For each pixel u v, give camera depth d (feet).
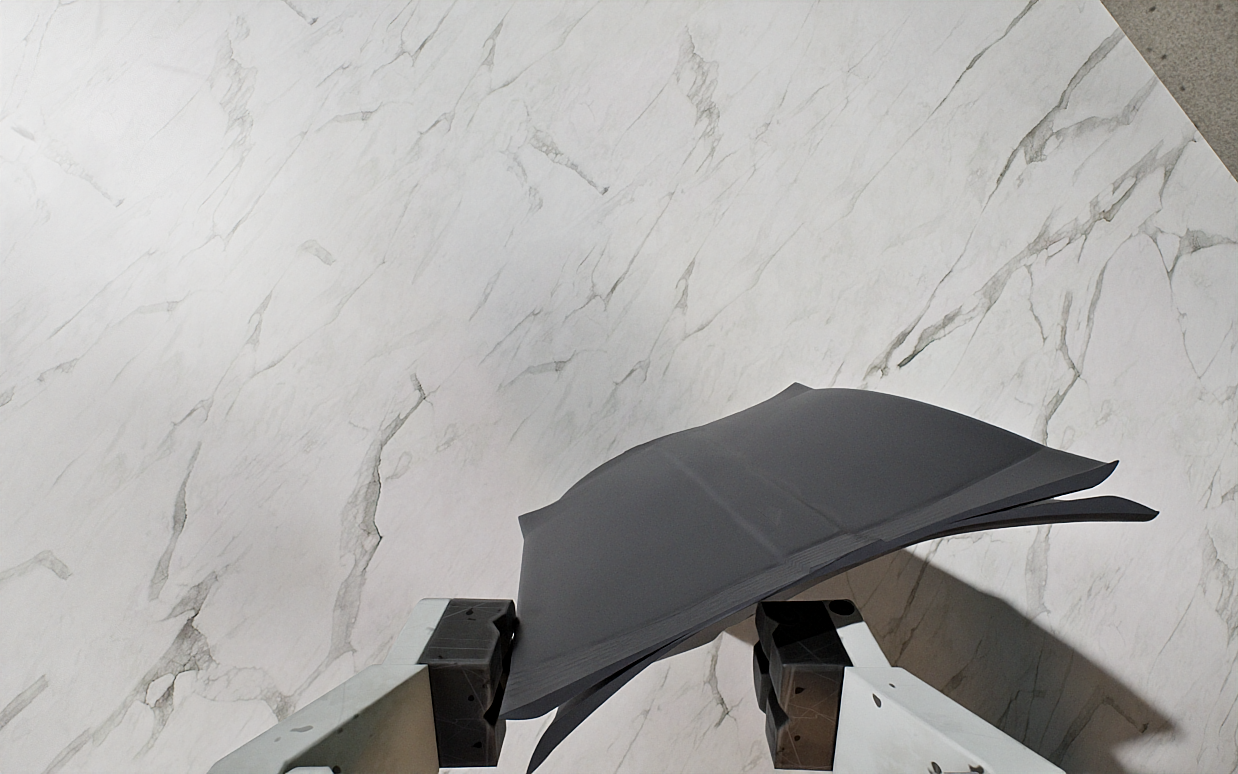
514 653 0.280
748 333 1.231
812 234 1.265
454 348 1.197
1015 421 1.237
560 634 0.287
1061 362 1.258
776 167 1.280
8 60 1.224
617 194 1.254
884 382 1.233
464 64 1.274
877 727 0.249
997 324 1.261
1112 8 2.118
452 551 1.148
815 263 1.258
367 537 1.143
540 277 1.224
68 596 1.103
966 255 1.277
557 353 1.206
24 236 1.181
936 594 1.184
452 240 1.224
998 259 1.280
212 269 1.192
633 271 1.235
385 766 0.250
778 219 1.266
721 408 1.209
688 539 0.337
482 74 1.273
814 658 0.267
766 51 1.313
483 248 1.225
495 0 1.296
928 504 0.283
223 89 1.240
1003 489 0.266
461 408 1.182
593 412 1.195
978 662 1.172
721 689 1.141
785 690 0.267
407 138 1.246
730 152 1.279
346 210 1.221
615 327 1.219
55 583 1.105
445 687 0.268
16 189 1.192
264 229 1.207
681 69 1.298
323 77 1.254
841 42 1.325
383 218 1.223
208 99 1.235
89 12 1.246
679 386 1.210
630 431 1.194
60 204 1.193
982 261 1.277
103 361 1.159
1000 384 1.245
